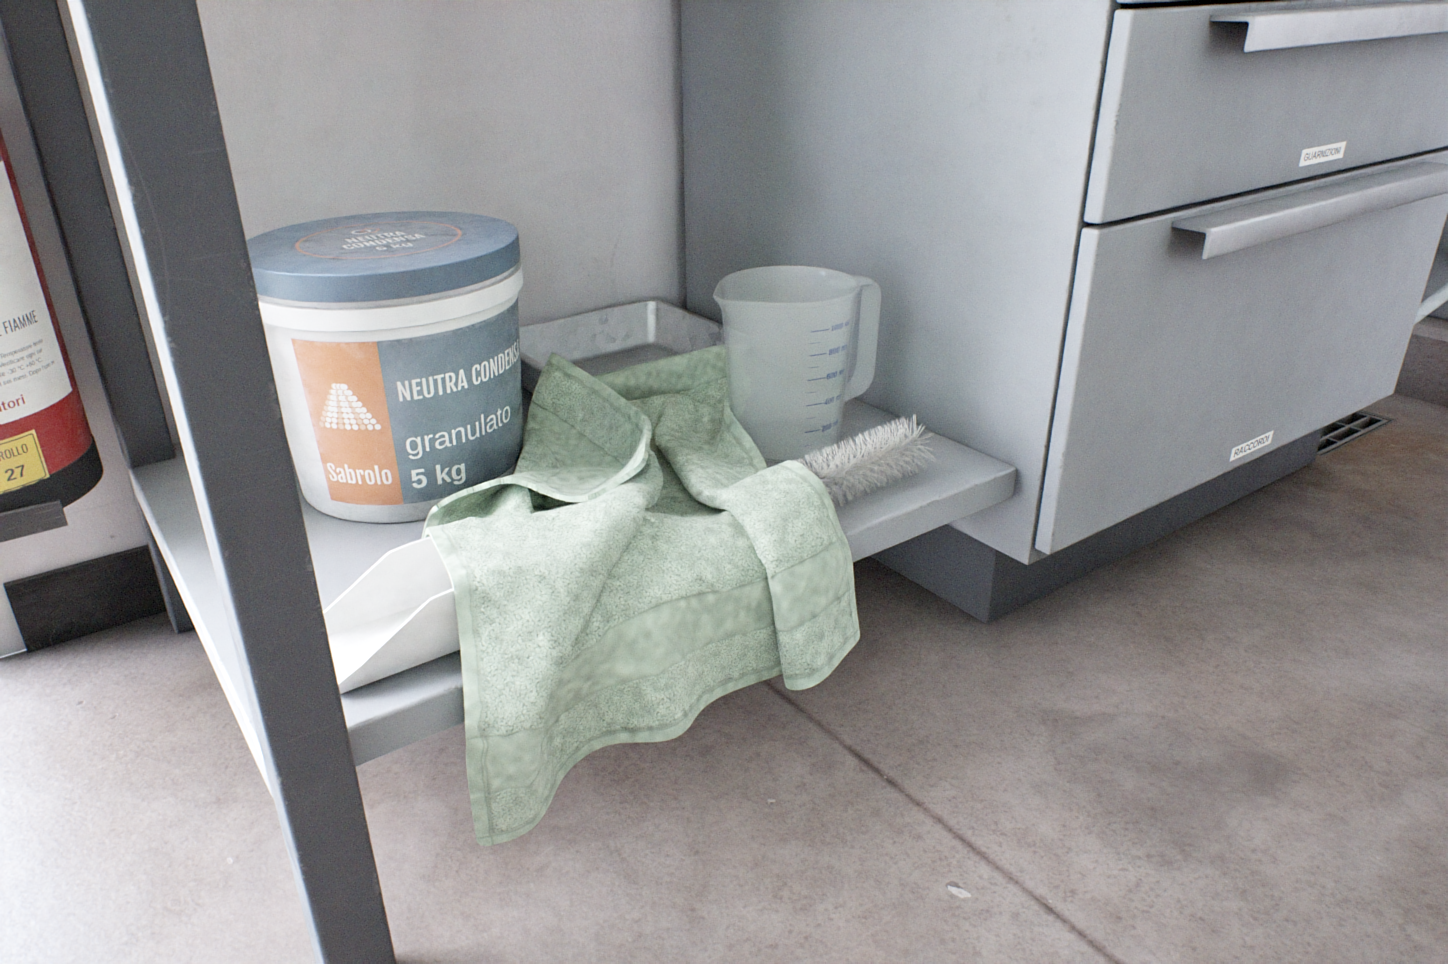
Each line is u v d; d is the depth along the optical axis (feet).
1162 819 2.462
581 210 3.751
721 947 2.159
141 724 2.849
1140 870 2.324
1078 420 2.740
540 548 2.186
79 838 2.469
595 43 3.556
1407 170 3.249
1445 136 3.404
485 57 3.355
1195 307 2.879
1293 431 3.535
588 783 2.608
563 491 2.539
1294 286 3.169
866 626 3.215
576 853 2.399
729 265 3.780
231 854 2.415
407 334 2.418
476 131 3.425
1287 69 2.721
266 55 2.989
